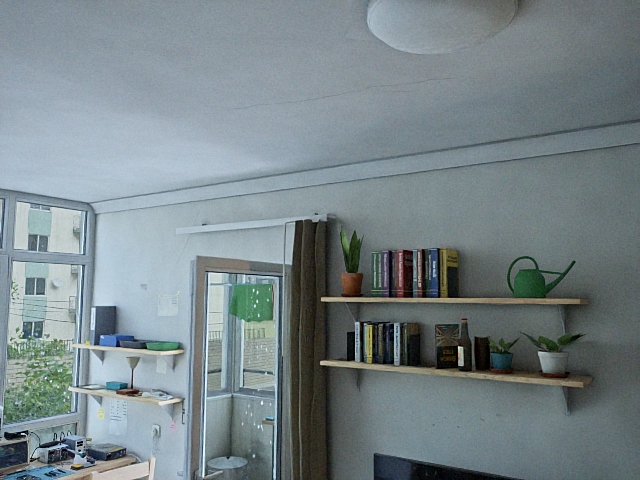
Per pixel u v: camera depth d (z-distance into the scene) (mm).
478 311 2666
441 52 1553
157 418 3849
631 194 2347
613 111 2190
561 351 2335
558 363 2300
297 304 3061
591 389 2367
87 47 1667
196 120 2342
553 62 1745
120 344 3869
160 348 3639
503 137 2551
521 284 2403
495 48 1652
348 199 3134
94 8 1442
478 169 2728
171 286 3888
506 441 2542
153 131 2502
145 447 3891
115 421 4096
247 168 3197
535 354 2505
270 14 1465
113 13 1466
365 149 2773
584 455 2359
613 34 1559
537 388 2488
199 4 1418
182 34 1580
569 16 1463
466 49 1660
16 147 2788
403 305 2888
